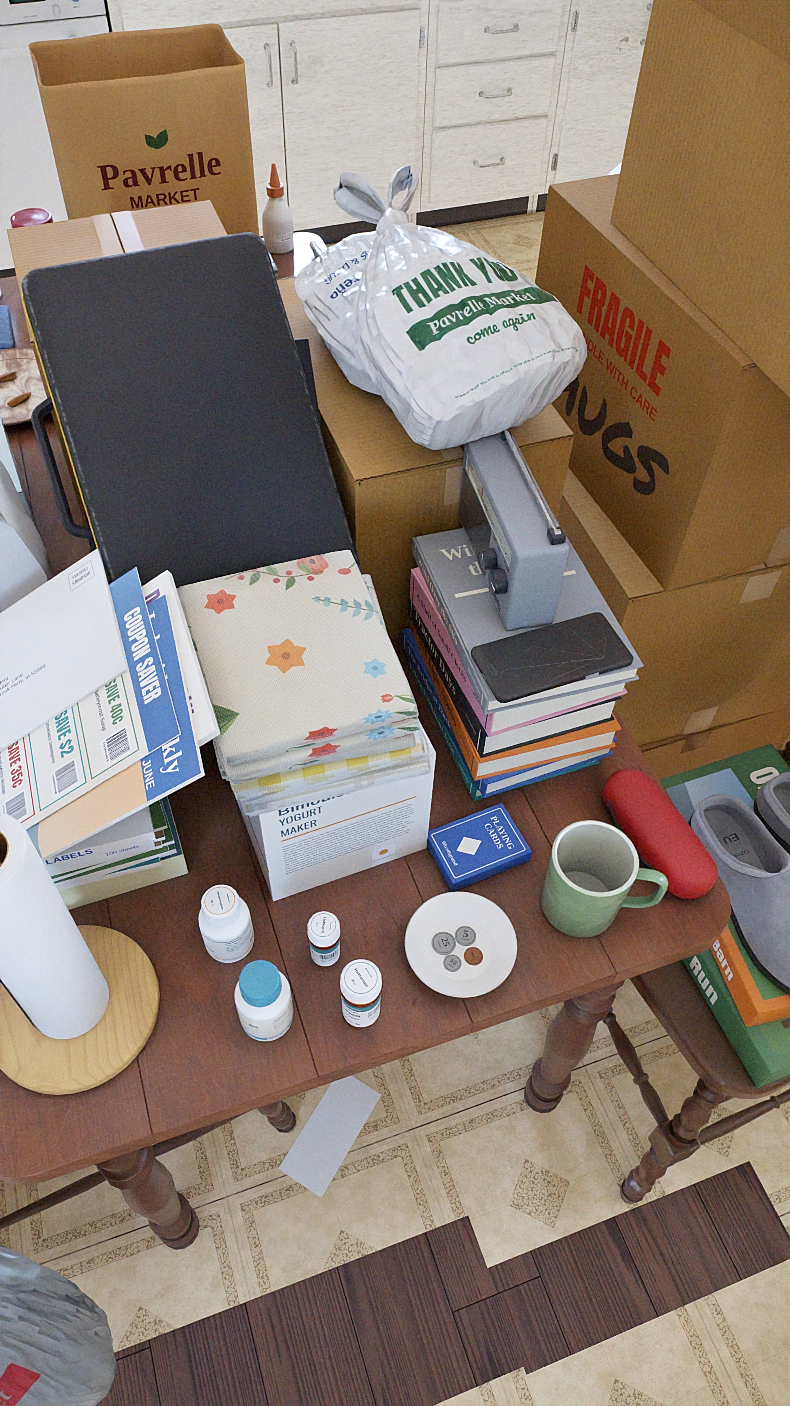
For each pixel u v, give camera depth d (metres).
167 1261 1.436
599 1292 1.421
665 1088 1.602
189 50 1.558
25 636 0.953
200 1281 1.420
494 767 1.024
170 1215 1.280
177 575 0.971
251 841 1.034
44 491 1.379
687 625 1.319
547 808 1.066
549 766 1.055
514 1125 1.563
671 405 1.122
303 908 0.987
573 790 1.081
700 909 0.994
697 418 1.084
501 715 0.957
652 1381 1.353
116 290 0.966
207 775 1.085
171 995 0.929
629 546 1.295
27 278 0.947
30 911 0.712
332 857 0.970
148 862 0.955
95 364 0.959
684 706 1.484
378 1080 1.603
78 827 0.818
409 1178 1.512
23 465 1.414
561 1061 1.356
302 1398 1.337
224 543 0.984
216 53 1.573
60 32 2.544
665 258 1.088
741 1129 1.564
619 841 0.941
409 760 0.860
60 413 0.952
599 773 1.096
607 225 1.169
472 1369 1.361
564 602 1.000
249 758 0.812
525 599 0.940
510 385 0.914
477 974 0.939
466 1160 1.529
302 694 0.848
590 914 0.926
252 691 0.849
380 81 2.899
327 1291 1.417
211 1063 0.890
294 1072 0.886
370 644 0.886
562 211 1.223
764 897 1.128
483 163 3.197
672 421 1.129
